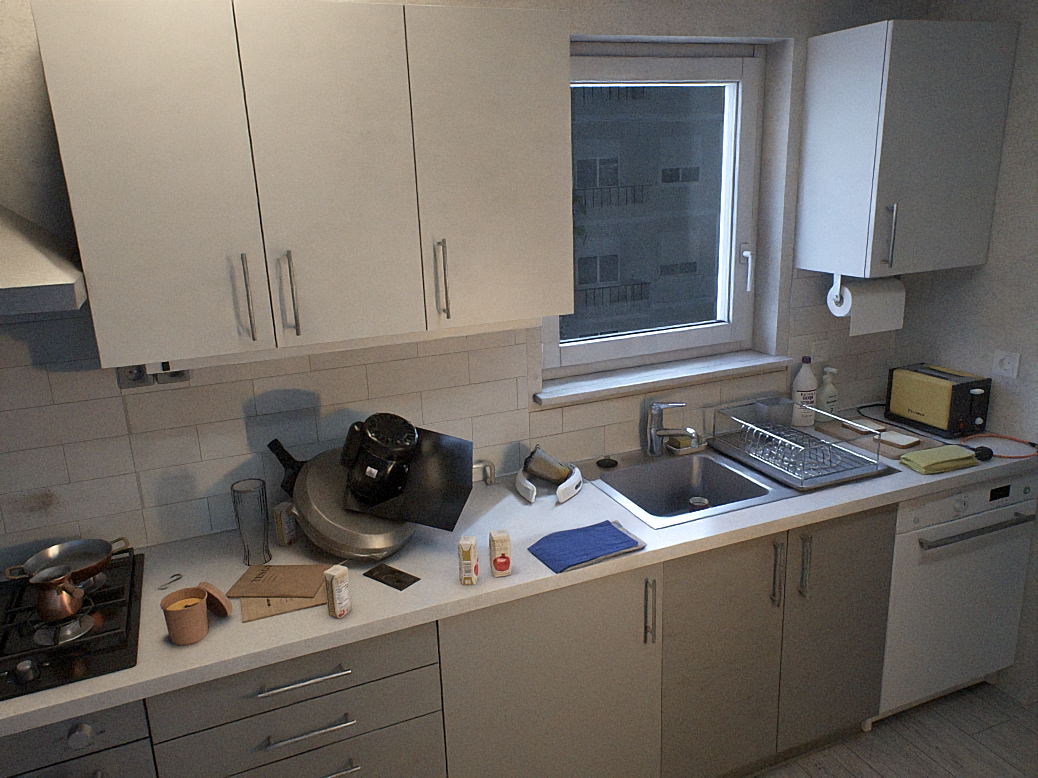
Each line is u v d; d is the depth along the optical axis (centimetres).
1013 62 242.4
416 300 186.8
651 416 250.8
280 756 171.1
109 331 163.1
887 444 252.6
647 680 207.0
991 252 257.1
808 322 277.8
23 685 151.8
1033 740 253.9
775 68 257.9
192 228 164.5
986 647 262.1
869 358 293.2
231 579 188.5
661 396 260.7
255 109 163.9
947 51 231.5
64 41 148.9
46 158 179.9
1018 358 252.9
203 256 166.6
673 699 212.9
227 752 166.1
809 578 222.4
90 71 151.5
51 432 192.6
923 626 247.0
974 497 241.9
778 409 258.5
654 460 250.7
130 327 164.4
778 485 228.5
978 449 242.1
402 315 186.4
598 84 239.9
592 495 227.1
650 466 248.6
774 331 275.1
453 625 180.4
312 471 199.1
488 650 185.7
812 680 232.9
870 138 233.4
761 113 264.9
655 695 209.4
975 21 232.9
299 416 215.1
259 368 208.0
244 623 170.0
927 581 242.7
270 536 209.7
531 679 192.5
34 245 155.7
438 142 180.1
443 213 184.4
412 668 178.8
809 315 277.2
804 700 233.6
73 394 192.5
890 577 235.7
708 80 252.0
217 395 205.5
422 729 183.7
